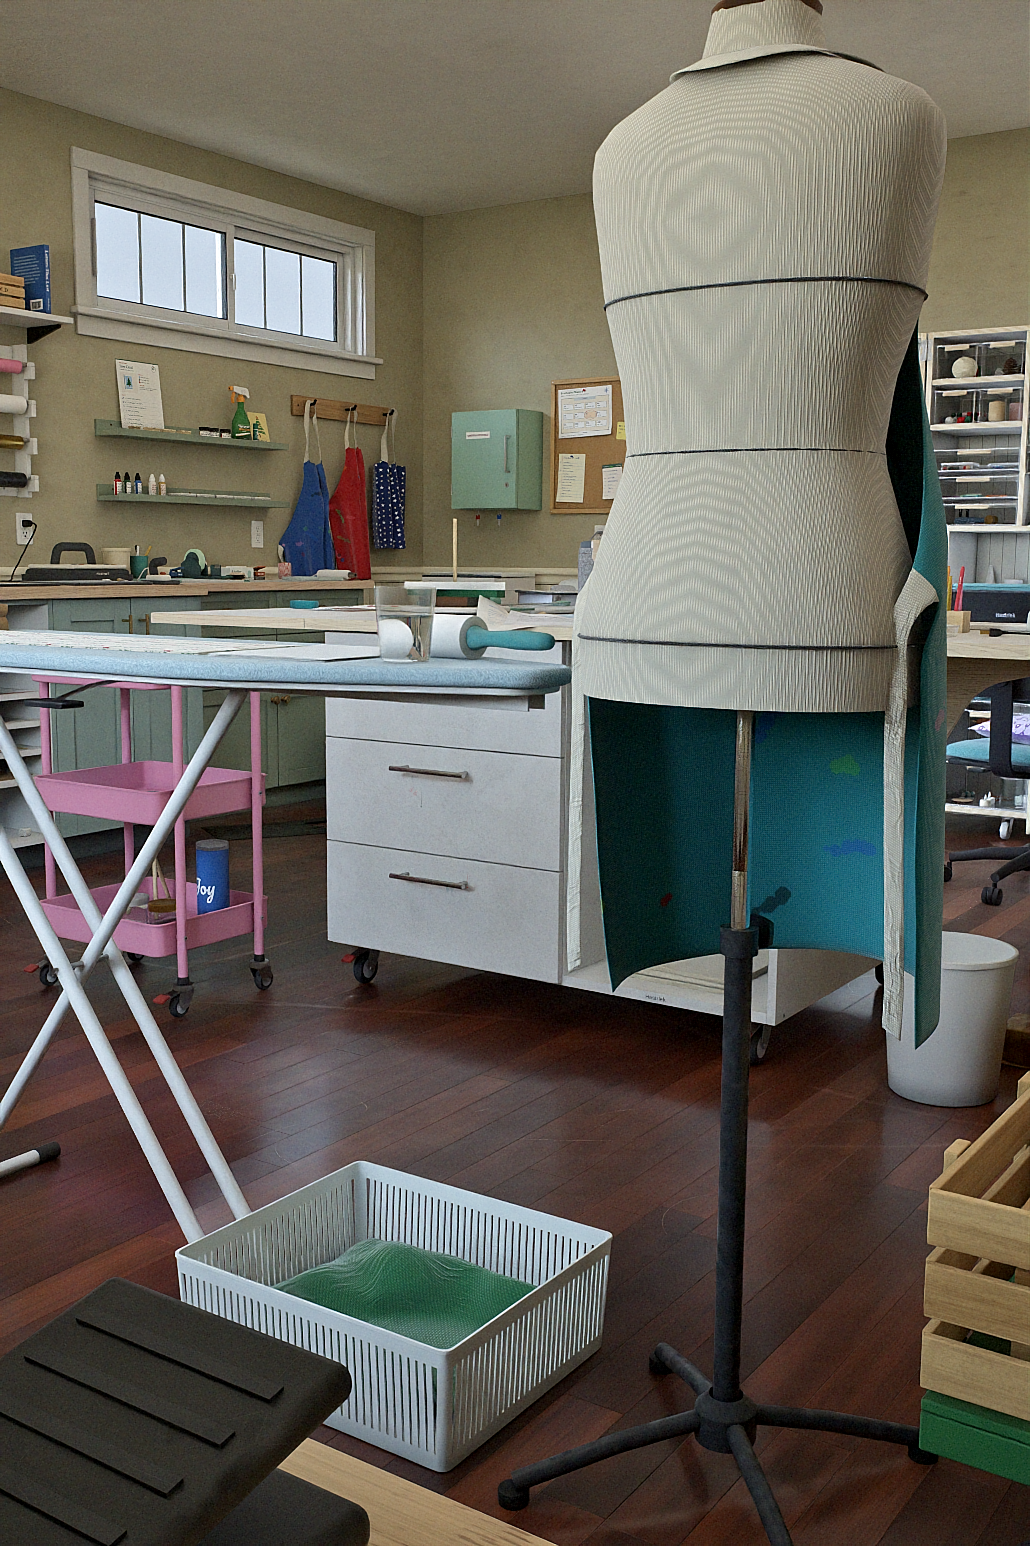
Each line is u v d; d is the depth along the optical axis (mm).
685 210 1425
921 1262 2203
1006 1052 3077
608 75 5130
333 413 6841
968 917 4338
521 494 6936
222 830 5593
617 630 1498
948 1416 1370
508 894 3281
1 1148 2601
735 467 1432
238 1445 348
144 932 3318
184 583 5509
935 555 1441
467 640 1789
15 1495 338
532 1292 1788
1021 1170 1587
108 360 5793
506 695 1671
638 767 1751
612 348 6788
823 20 4592
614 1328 2008
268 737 6005
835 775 1750
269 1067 3022
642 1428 1652
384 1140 2649
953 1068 2810
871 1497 1650
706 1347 1961
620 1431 1654
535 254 6955
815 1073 3011
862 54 4898
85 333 5676
